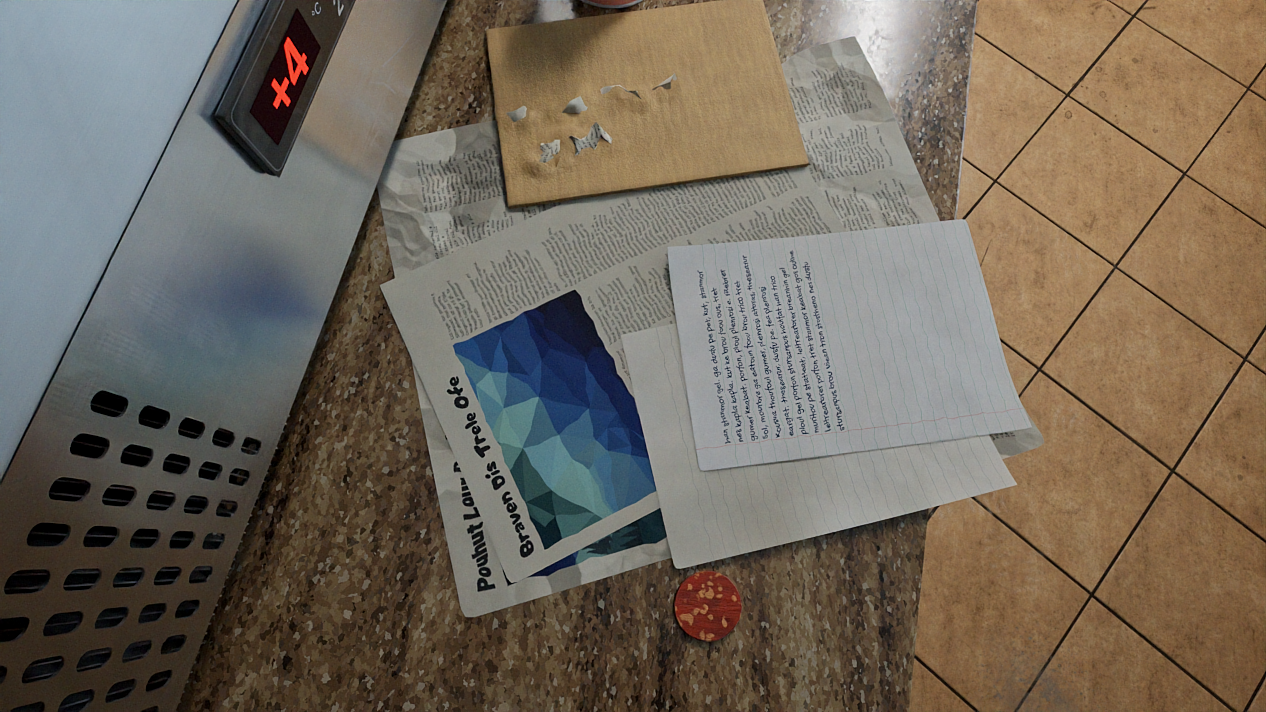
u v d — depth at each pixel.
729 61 0.493
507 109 0.478
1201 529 1.274
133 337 0.230
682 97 0.483
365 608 0.386
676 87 0.483
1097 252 1.438
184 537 0.306
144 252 0.227
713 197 0.465
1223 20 1.620
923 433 0.420
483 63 0.494
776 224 0.460
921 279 0.449
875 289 0.446
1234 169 1.502
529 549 0.396
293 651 0.379
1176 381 1.357
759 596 0.392
